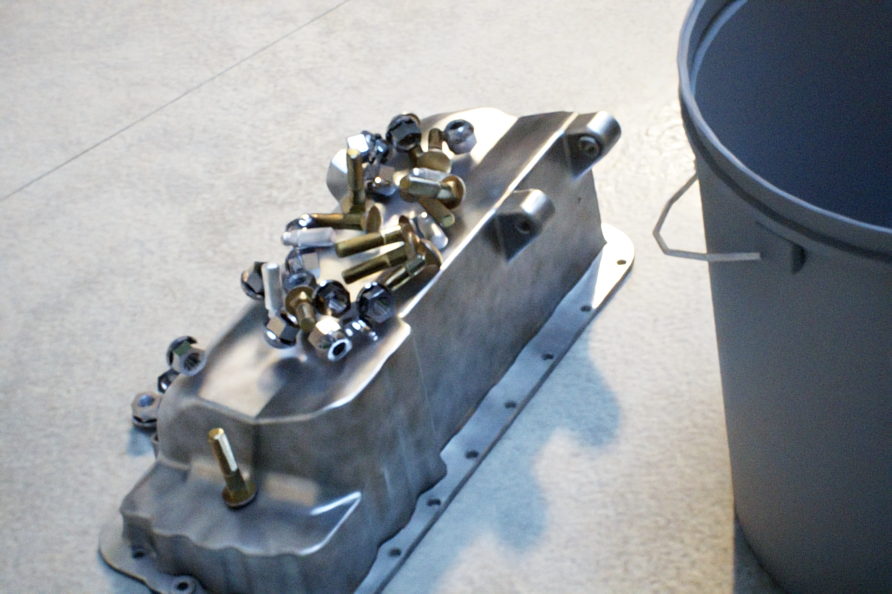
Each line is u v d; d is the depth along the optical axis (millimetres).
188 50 1920
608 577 1448
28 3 1996
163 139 1832
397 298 1486
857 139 1466
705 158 1230
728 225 1249
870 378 1228
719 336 1357
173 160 1810
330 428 1411
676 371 1579
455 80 1852
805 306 1223
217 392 1460
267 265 1491
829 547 1349
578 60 1855
